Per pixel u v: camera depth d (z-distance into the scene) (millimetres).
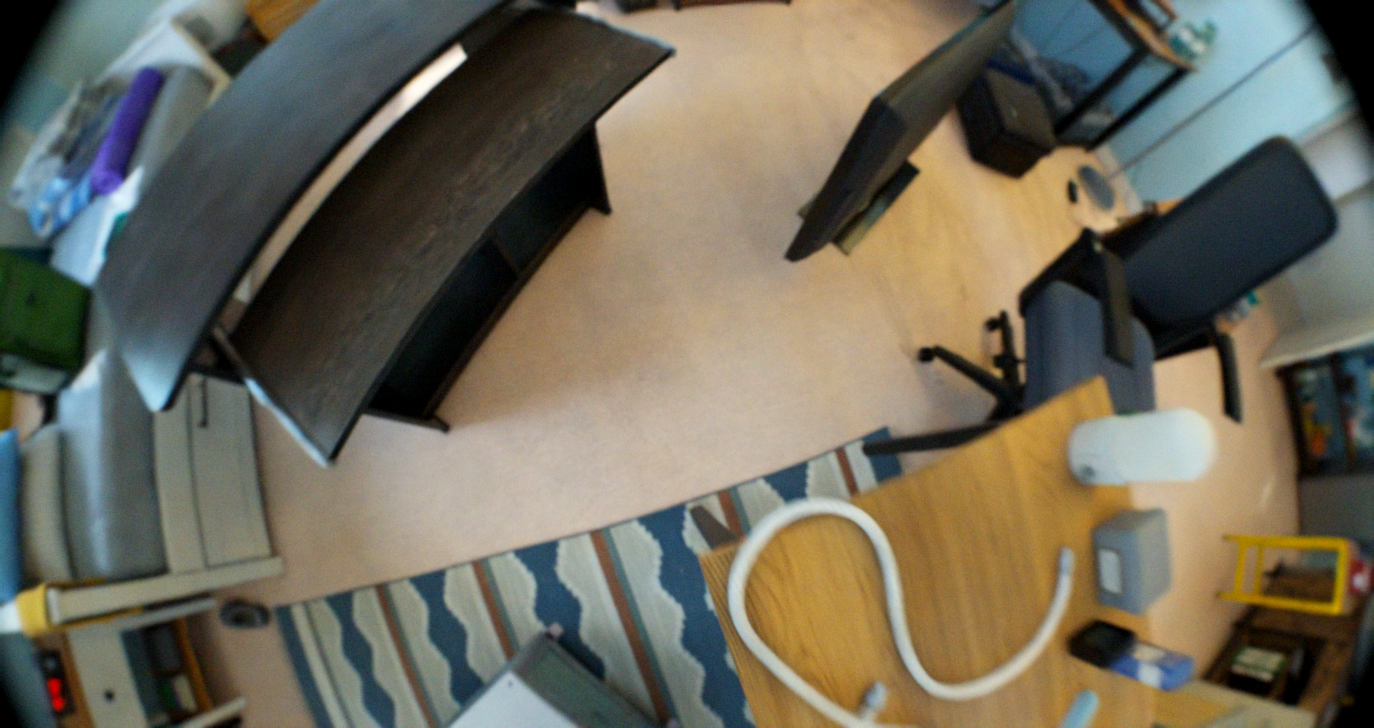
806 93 1403
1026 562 385
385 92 387
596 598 1050
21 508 329
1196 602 1105
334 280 457
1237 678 856
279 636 948
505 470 1102
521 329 1174
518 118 512
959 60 651
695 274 1229
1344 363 953
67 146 444
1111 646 310
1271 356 1323
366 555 1030
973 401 1207
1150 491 1189
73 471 470
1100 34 1151
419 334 1065
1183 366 1318
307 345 439
